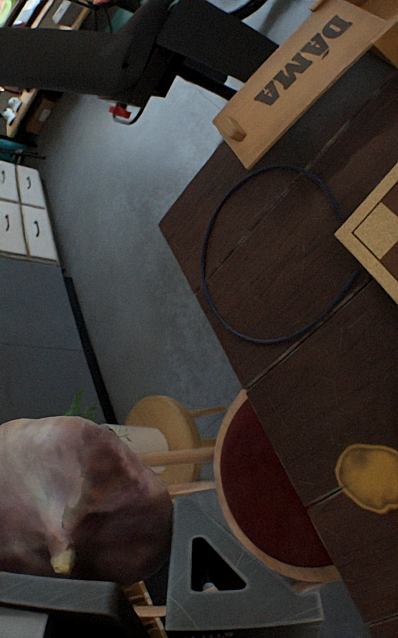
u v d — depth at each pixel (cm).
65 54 65.3
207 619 7.6
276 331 39.8
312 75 34.0
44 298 212.9
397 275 30.4
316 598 7.8
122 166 219.1
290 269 39.4
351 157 35.5
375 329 32.6
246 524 70.6
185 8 73.4
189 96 184.8
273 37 149.3
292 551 62.8
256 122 38.5
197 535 10.1
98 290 218.5
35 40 61.0
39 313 204.1
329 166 37.2
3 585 6.1
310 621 7.3
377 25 28.9
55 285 224.0
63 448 9.9
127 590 143.1
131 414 123.7
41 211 265.5
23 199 263.3
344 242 34.1
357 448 32.2
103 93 78.1
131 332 192.2
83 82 72.0
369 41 29.2
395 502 28.9
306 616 7.4
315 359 36.3
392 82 32.5
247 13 152.2
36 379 177.3
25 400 166.9
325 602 105.5
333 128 37.1
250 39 84.4
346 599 101.0
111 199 222.1
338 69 31.9
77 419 11.1
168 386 169.5
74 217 253.1
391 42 29.0
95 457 10.1
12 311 194.7
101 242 223.0
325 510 33.2
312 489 34.5
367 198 32.8
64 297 221.8
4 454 9.9
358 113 35.4
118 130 230.0
